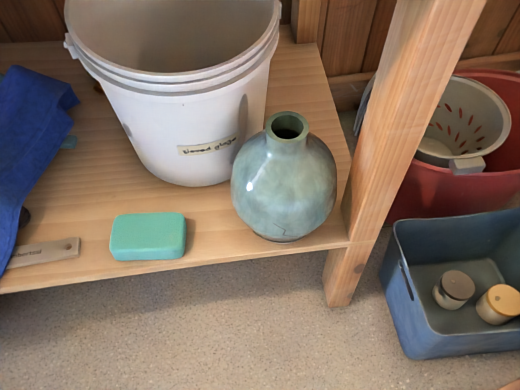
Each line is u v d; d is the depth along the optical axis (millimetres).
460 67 1229
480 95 936
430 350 849
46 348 947
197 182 779
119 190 789
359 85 1225
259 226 652
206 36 819
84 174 808
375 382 905
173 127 648
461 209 970
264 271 1031
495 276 1022
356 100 1270
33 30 997
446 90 966
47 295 1007
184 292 1005
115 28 740
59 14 978
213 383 904
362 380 906
